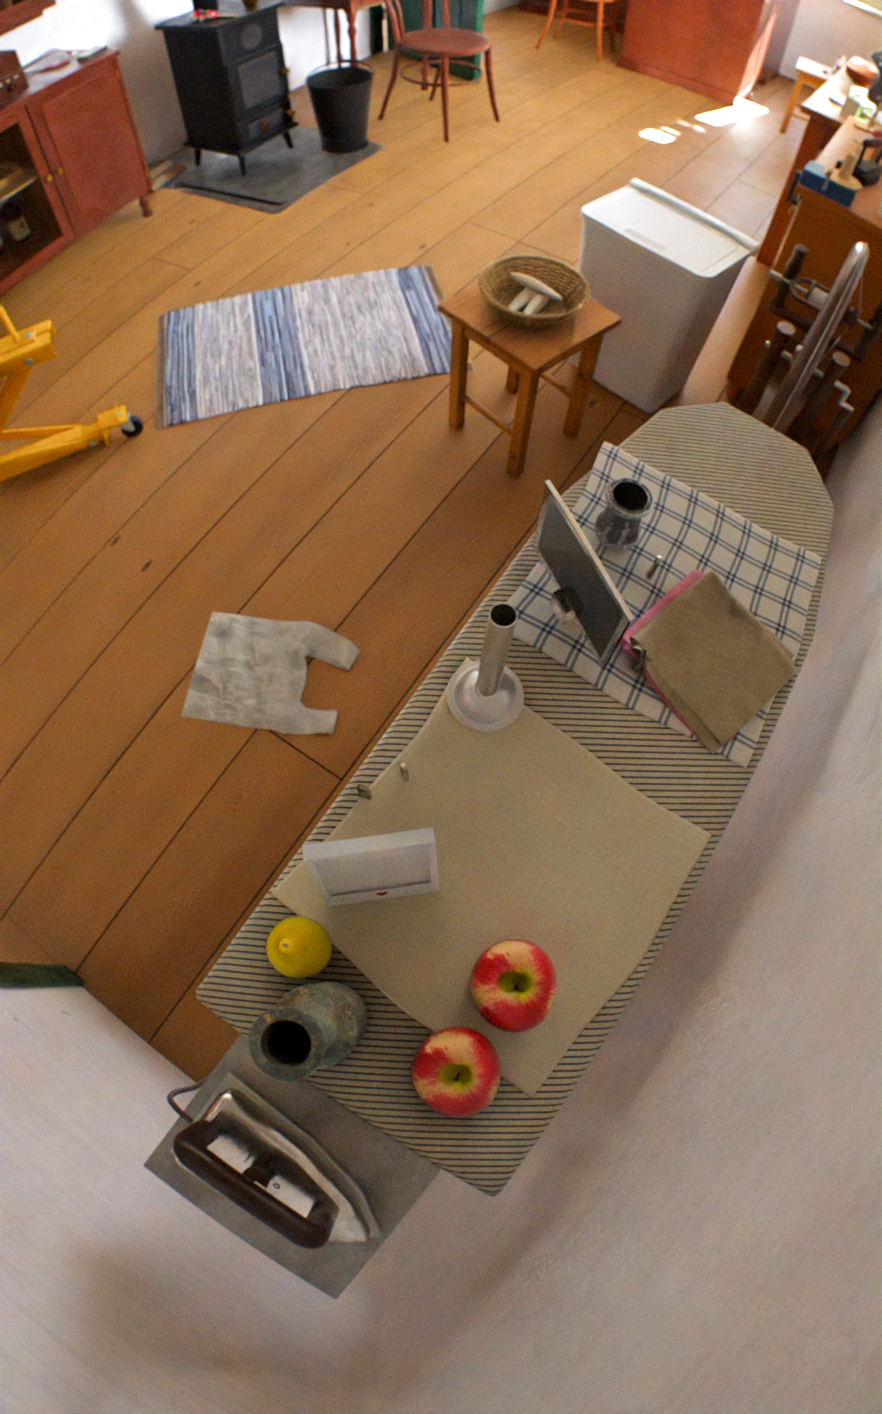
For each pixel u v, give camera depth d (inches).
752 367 73.63
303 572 70.56
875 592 35.49
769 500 33.92
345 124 96.85
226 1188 19.29
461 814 28.10
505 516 73.08
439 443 76.67
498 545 71.76
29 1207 23.33
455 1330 22.86
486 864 27.38
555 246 91.56
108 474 75.63
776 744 39.68
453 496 73.98
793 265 51.71
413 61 122.54
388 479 74.79
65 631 68.28
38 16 62.09
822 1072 15.45
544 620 31.19
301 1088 24.82
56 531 72.86
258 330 83.86
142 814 61.60
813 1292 9.70
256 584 70.07
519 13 141.43
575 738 29.27
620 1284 16.18
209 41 75.79
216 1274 27.64
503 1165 23.15
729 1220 14.29
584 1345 14.90
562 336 59.55
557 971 25.87
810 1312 9.30
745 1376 9.18
